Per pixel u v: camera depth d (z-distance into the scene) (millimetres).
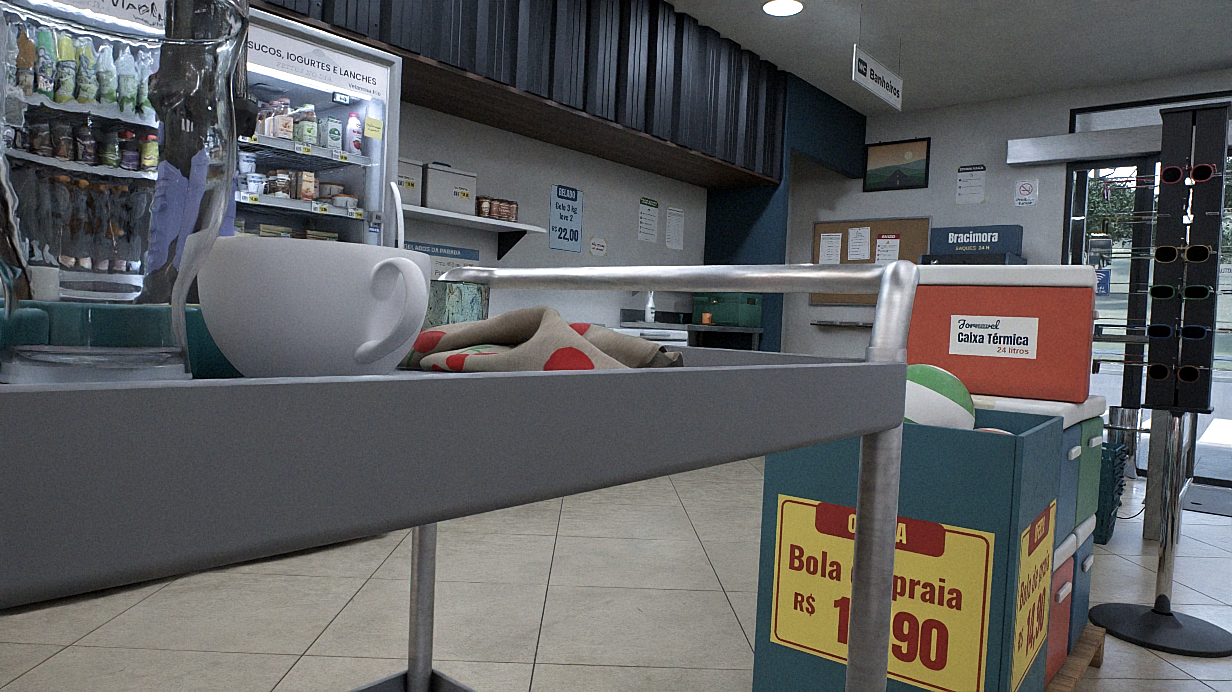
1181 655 2235
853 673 485
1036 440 1381
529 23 3627
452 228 4147
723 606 2486
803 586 1513
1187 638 2303
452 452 212
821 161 6016
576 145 4628
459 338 489
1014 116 5814
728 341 5832
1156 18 4279
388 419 196
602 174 5035
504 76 3530
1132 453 5086
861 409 425
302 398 178
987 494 1312
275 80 2917
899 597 1400
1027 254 5754
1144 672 2108
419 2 3166
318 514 183
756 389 336
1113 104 5415
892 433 474
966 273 1963
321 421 182
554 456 243
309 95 3106
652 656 2086
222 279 321
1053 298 1858
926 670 1371
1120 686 2016
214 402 163
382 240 3028
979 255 5443
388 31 3073
